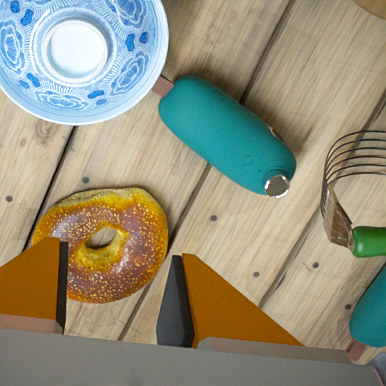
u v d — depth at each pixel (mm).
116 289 627
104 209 601
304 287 671
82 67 485
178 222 648
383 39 570
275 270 661
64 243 170
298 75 581
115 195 606
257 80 581
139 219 606
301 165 616
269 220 638
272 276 664
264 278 665
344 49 572
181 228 638
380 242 496
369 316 648
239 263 657
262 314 158
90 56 482
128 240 615
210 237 643
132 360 117
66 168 609
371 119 604
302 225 642
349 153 621
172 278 170
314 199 631
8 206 622
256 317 157
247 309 159
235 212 633
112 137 598
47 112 520
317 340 699
